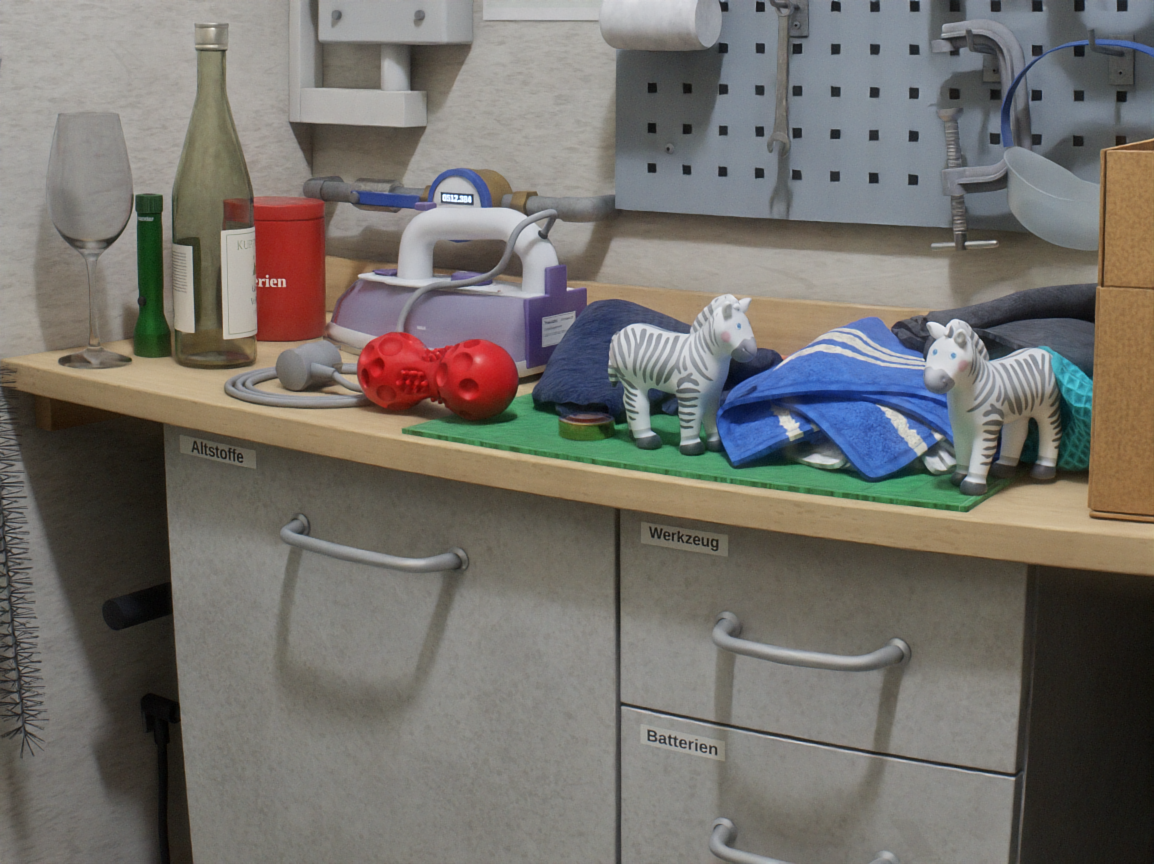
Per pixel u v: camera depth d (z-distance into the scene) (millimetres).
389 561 1323
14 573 1518
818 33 1648
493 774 1325
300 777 1427
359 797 1394
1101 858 1308
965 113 1575
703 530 1236
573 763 1288
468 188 1762
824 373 1264
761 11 1698
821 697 1186
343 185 1882
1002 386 1158
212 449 1473
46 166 1640
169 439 1500
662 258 1747
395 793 1374
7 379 1573
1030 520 1098
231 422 1426
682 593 1243
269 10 1914
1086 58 1520
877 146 1616
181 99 1799
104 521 1685
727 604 1225
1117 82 1503
